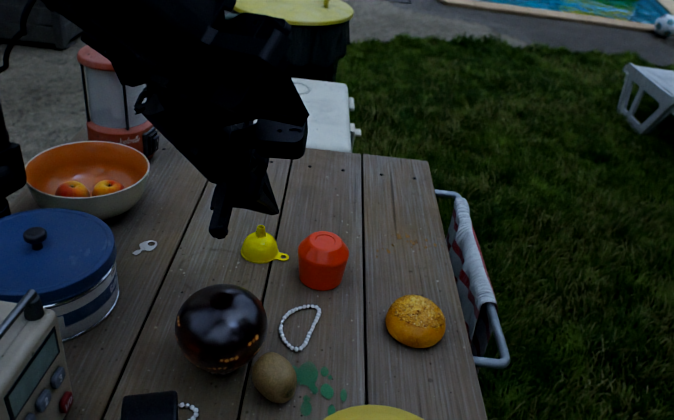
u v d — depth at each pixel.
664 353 1.858
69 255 0.645
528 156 2.948
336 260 0.733
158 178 0.948
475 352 0.870
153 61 0.341
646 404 1.654
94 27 0.507
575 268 2.148
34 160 0.823
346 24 1.815
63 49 3.569
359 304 0.743
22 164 0.714
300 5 1.773
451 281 0.805
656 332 1.928
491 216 2.391
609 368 1.733
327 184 0.994
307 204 0.933
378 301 0.753
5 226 0.676
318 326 0.702
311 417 0.592
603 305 2.023
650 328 1.881
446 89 3.669
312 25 1.697
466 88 3.657
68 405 0.541
